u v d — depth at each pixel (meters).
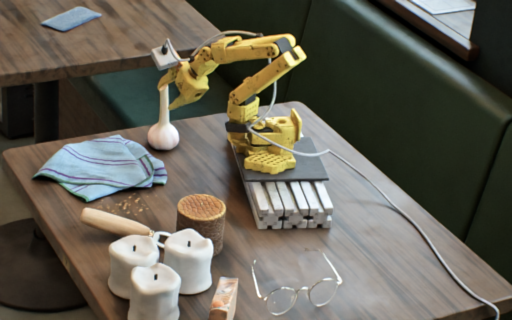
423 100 2.319
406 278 1.800
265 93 2.831
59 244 1.805
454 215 2.247
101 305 1.675
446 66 2.295
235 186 1.998
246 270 1.782
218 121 2.202
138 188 1.965
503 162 2.128
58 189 1.940
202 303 1.699
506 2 2.207
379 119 2.444
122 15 2.608
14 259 2.974
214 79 3.024
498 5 2.229
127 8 2.646
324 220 1.897
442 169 2.274
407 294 1.763
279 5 2.769
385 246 1.874
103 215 1.808
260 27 2.845
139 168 1.979
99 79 2.967
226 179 2.016
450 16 2.428
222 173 2.033
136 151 2.052
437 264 1.841
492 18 2.251
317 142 2.162
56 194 1.926
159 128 2.072
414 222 1.935
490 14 2.254
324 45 2.612
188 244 1.706
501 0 2.218
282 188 1.927
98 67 2.396
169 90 2.946
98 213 1.808
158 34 2.533
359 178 2.058
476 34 2.303
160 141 2.068
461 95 2.223
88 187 1.938
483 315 1.770
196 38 2.532
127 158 2.012
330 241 1.873
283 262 1.809
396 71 2.391
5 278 2.919
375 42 2.450
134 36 2.513
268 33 2.814
